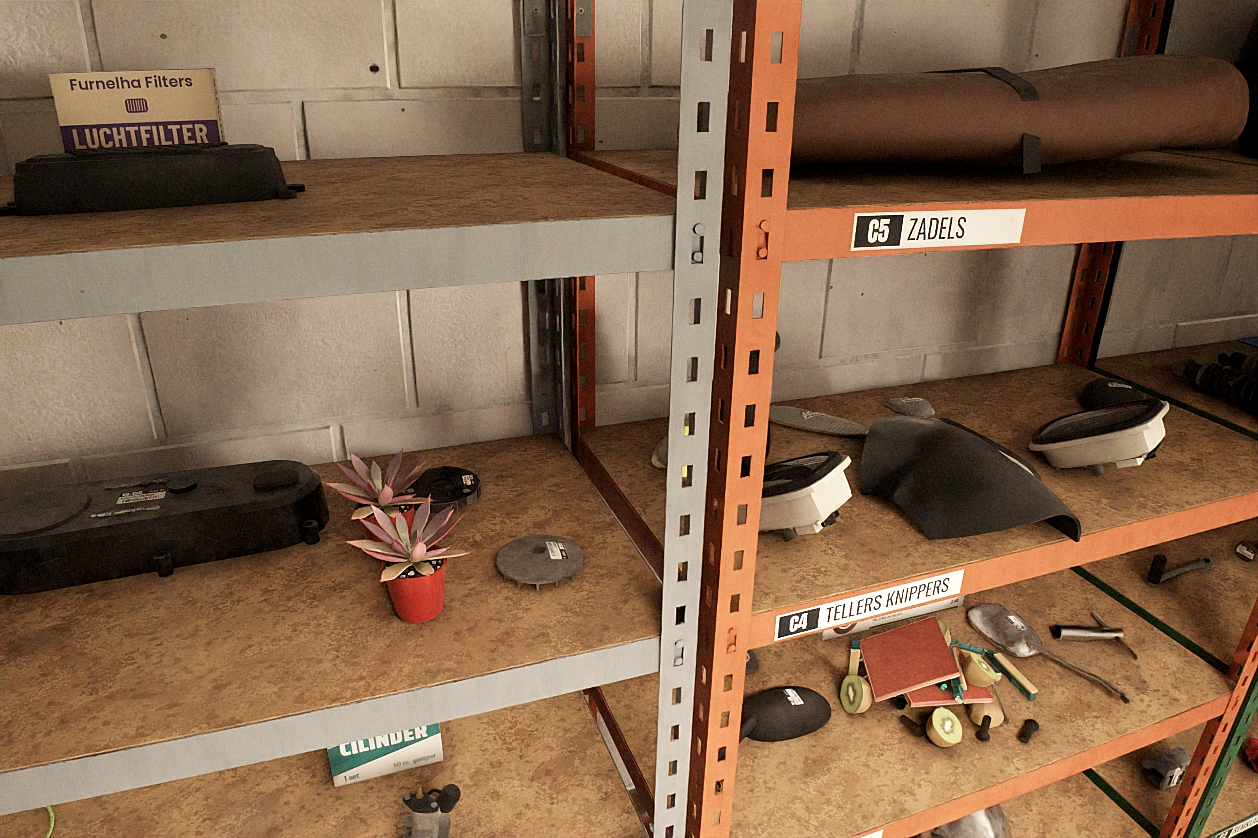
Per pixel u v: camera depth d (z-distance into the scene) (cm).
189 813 105.4
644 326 122.7
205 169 65.7
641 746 118.6
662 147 113.1
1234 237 161.0
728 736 87.9
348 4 93.4
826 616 86.3
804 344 133.8
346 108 97.6
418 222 58.8
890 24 117.6
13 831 101.2
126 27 86.7
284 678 72.7
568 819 106.6
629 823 106.1
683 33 58.0
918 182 83.9
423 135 101.9
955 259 138.0
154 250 51.8
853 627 142.2
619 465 112.7
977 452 96.2
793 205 68.0
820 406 133.0
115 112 79.6
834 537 96.2
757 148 63.3
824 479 84.1
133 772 65.4
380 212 62.7
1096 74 89.3
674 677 81.8
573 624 80.7
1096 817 153.4
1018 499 91.1
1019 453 117.7
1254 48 124.5
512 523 98.3
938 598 91.7
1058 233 77.5
